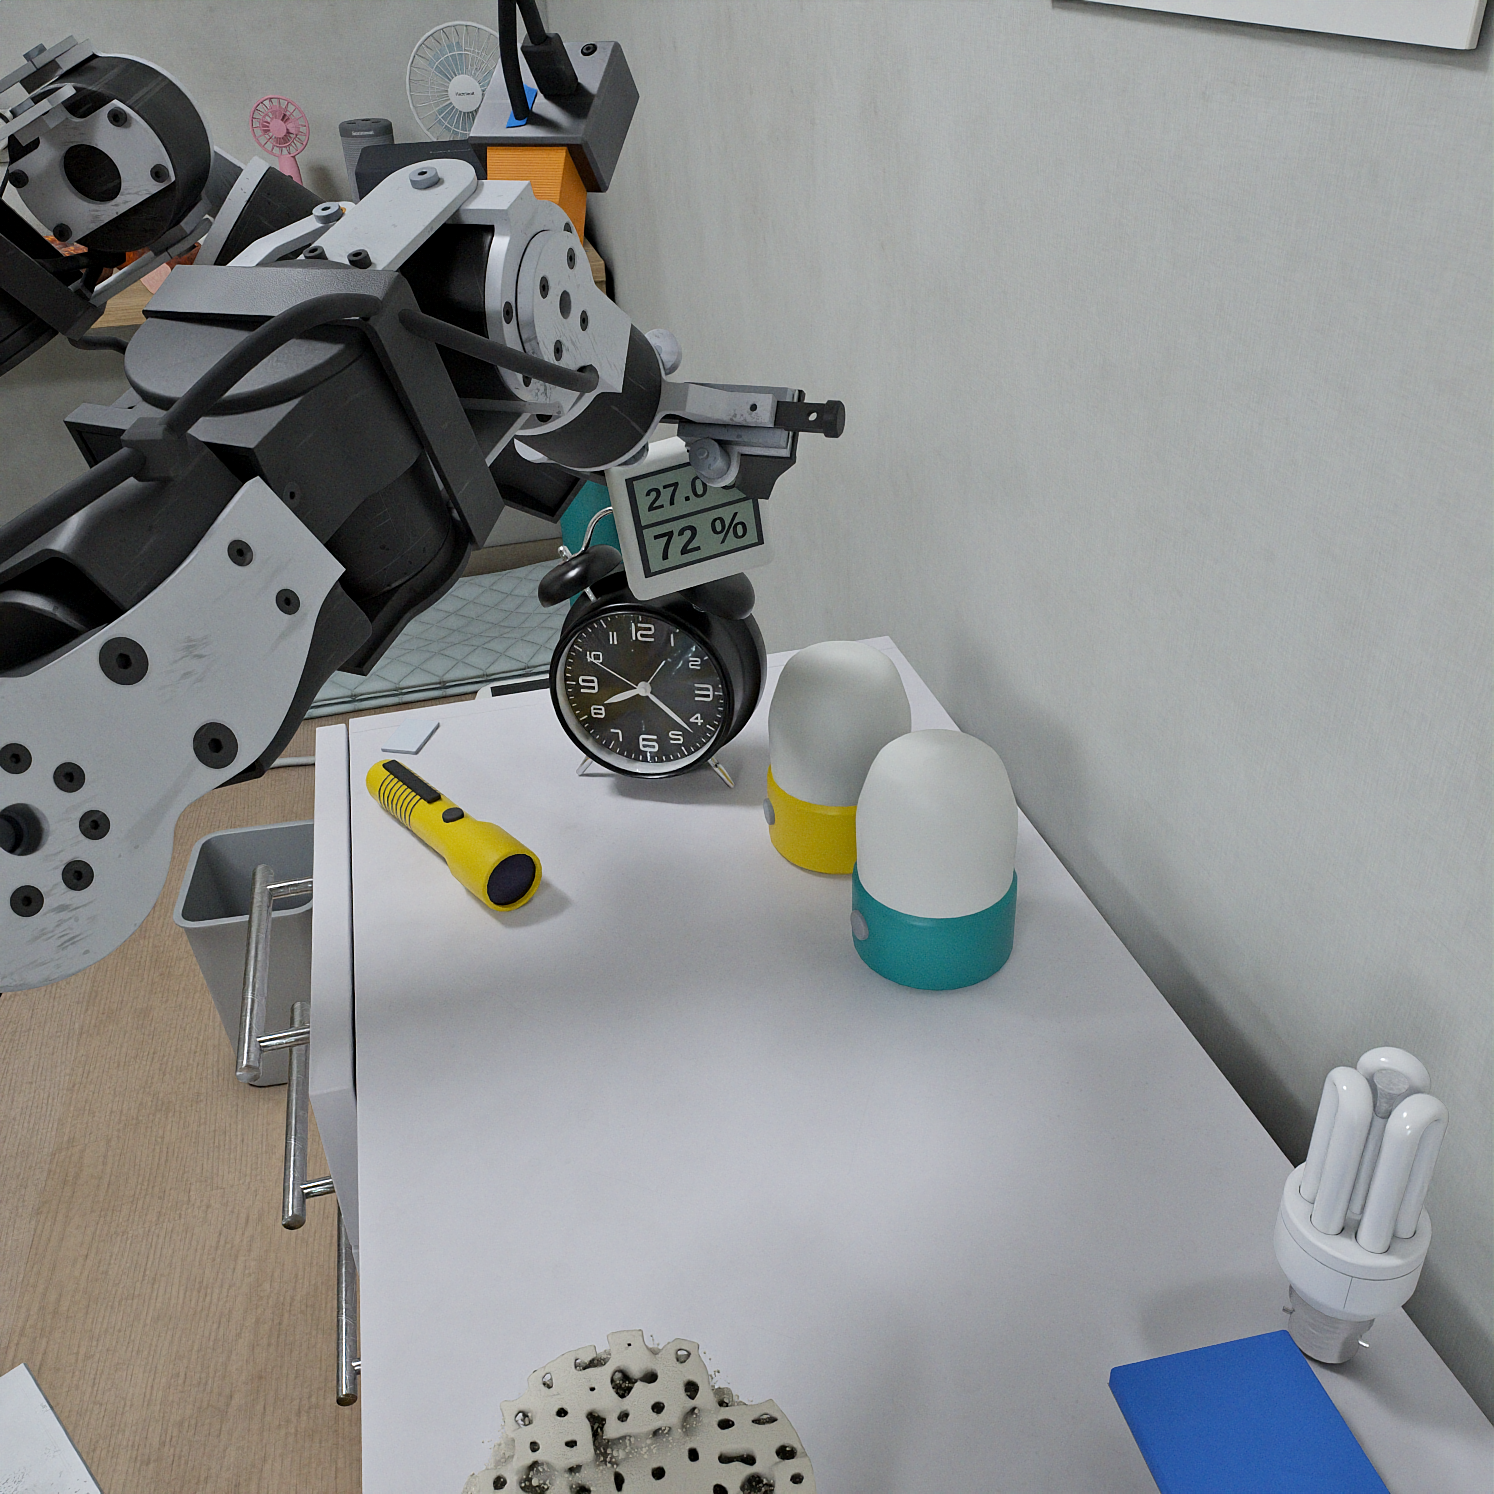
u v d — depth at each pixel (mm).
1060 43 667
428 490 375
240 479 322
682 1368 416
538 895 701
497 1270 512
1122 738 719
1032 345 748
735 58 1240
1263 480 562
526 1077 594
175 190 502
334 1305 1384
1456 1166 517
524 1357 482
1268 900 610
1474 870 480
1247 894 626
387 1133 571
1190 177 579
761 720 839
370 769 768
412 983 648
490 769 804
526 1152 559
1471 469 451
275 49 2302
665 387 496
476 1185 546
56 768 272
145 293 2022
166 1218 1484
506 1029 620
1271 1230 515
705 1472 394
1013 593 826
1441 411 460
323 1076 602
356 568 365
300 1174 749
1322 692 547
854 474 1095
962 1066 590
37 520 272
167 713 290
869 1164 547
